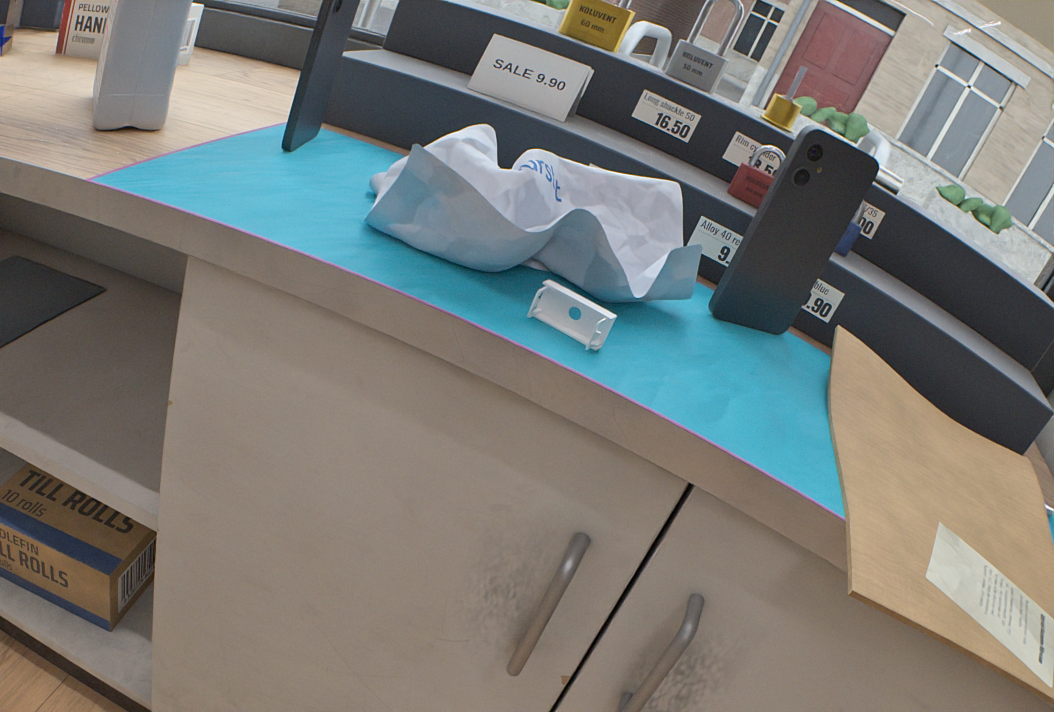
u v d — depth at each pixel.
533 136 0.590
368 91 0.597
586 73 0.579
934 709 0.501
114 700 0.928
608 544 0.510
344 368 0.487
